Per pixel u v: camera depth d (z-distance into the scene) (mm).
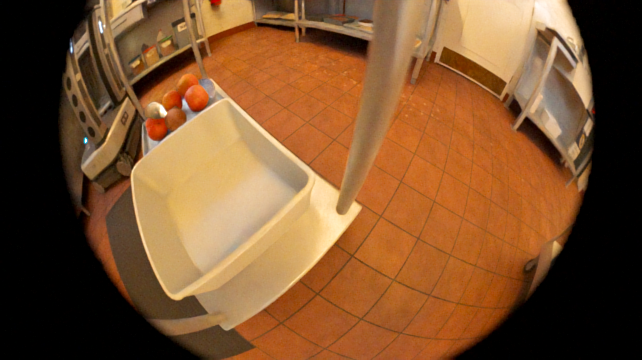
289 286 177
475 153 601
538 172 416
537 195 315
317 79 994
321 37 1646
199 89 391
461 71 1212
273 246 228
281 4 2208
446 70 1268
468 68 1143
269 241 202
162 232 149
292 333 165
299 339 149
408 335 125
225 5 1644
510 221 308
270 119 739
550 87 442
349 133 691
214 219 242
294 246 232
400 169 567
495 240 283
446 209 435
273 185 313
